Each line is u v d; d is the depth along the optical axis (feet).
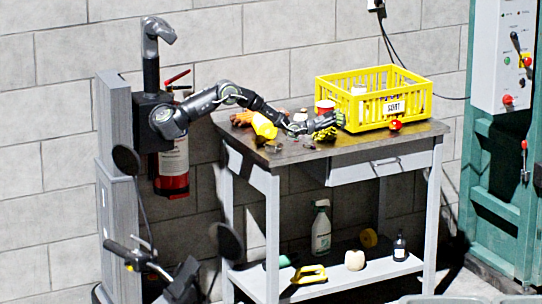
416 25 18.281
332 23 17.575
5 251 16.301
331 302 18.200
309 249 18.444
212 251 17.873
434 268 17.797
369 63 18.102
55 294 16.875
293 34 17.330
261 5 16.938
